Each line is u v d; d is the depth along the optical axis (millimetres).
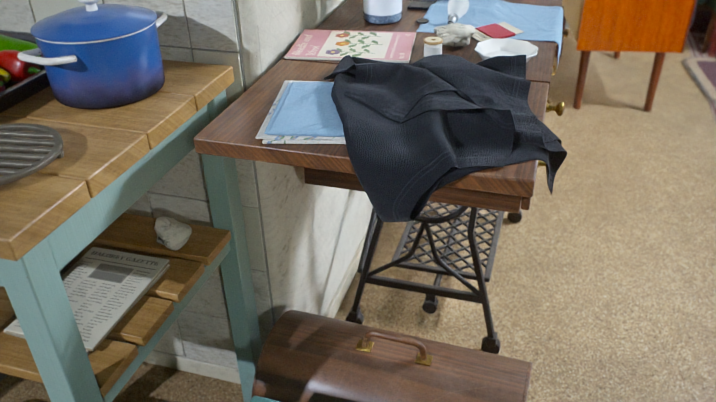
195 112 955
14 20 1142
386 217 788
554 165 863
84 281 1029
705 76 2960
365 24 1247
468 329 1629
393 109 863
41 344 759
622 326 1626
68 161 783
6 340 940
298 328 1218
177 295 1019
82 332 931
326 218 1535
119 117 887
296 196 1322
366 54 1094
